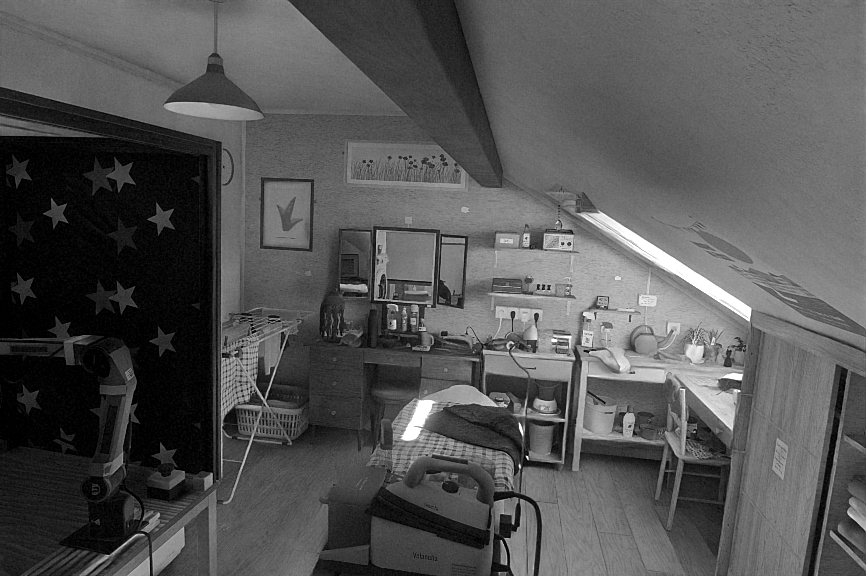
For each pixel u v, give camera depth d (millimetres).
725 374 3515
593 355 3613
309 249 4168
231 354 2879
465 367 3633
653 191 1358
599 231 3765
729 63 536
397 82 938
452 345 3875
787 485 2052
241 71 3015
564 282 3924
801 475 1960
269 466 3570
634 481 3618
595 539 2925
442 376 3665
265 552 2669
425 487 1216
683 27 526
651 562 2742
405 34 685
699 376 3458
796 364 2055
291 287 4247
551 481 3565
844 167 593
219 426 1539
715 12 469
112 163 1513
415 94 1025
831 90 471
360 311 4184
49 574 1077
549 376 3617
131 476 1547
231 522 2908
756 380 2369
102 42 2567
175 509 1393
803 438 1967
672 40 564
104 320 1578
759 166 750
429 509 1195
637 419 3961
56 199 1560
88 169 1530
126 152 1457
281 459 3680
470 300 4044
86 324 1591
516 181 3891
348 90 3367
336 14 626
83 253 1565
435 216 4009
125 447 1617
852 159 565
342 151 4057
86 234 1555
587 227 3854
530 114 1389
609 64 736
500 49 991
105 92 2768
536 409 3775
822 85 472
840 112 495
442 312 4087
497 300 4014
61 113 961
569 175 2022
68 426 1646
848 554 1835
